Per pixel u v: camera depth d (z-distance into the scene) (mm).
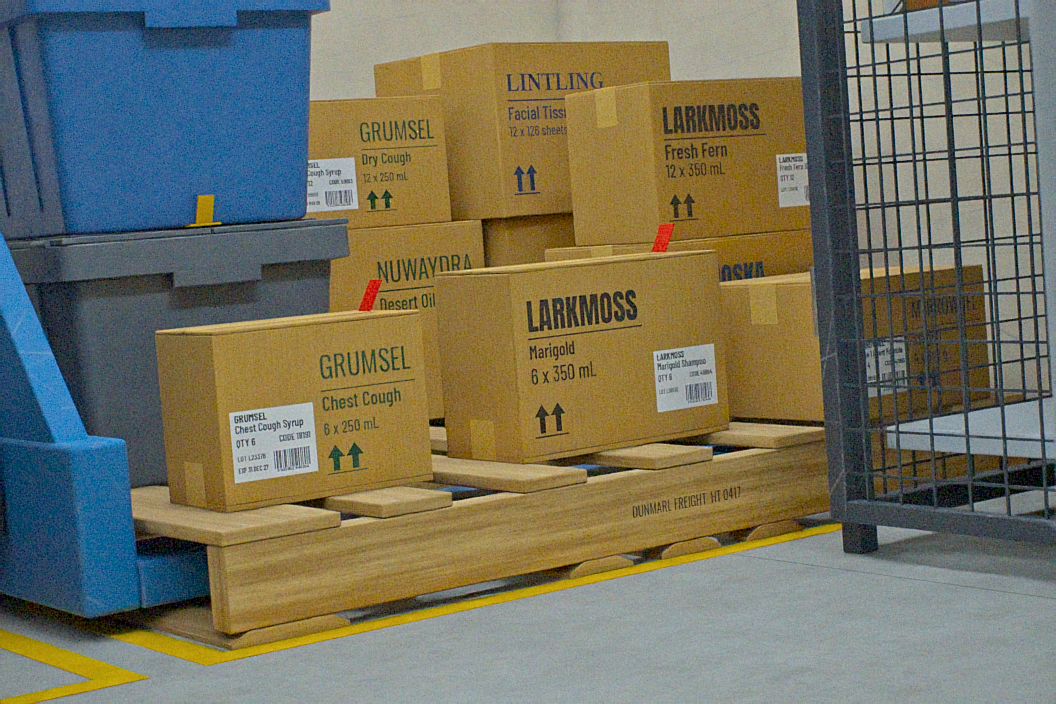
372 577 2113
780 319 2601
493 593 2217
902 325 2583
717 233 2800
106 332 2385
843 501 2264
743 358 2661
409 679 1830
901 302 2581
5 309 2228
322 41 3333
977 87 2403
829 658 1785
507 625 2038
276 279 2518
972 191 2873
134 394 2414
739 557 2321
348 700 1767
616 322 2445
